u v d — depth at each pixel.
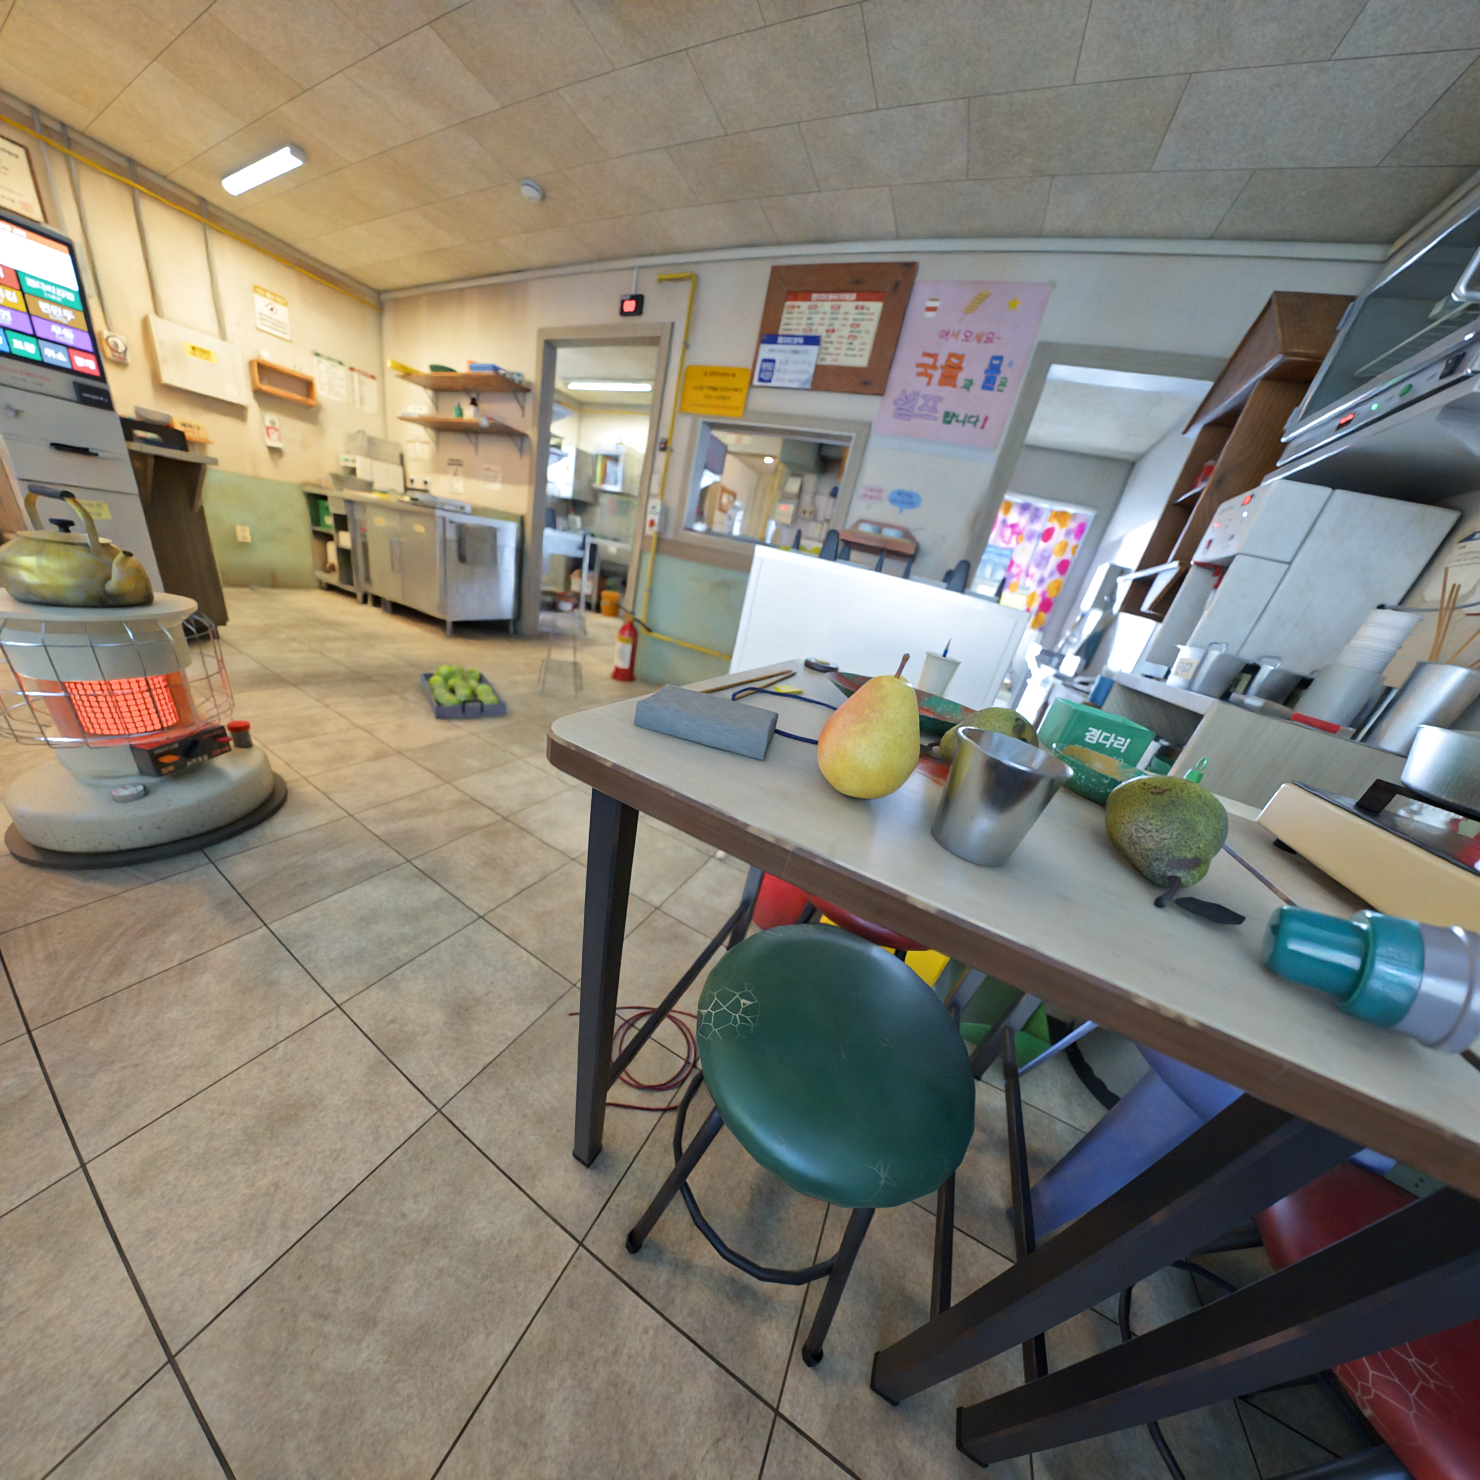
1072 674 2.459
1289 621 0.954
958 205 1.531
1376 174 1.051
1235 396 1.234
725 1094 0.369
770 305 2.051
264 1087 0.596
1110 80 1.036
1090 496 3.389
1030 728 0.378
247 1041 0.642
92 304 2.109
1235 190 1.205
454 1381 0.412
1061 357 1.661
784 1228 0.596
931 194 1.514
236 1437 0.349
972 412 1.863
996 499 1.917
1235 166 1.143
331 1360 0.403
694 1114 0.716
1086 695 1.572
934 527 2.075
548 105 1.455
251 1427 0.356
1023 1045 0.897
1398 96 0.893
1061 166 1.290
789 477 4.376
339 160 1.861
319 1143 0.558
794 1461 0.410
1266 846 0.436
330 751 1.436
